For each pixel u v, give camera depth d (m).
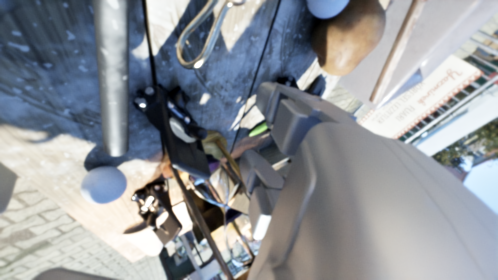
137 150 0.237
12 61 0.119
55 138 0.169
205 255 8.861
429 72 1.517
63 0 0.112
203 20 0.154
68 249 1.808
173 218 0.282
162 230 0.299
